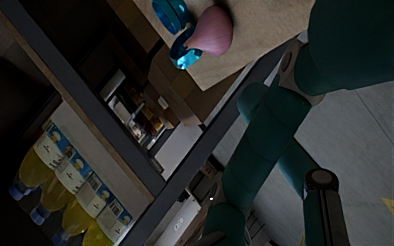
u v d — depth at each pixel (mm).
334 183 147
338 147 2722
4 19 734
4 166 1616
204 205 7481
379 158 2337
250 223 9951
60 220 1757
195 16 455
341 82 88
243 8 338
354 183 2918
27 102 1805
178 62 451
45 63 746
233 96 821
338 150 2757
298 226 5821
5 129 1794
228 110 818
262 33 340
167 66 942
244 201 132
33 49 743
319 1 88
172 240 8247
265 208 7299
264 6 306
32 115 1810
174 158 6560
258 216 8957
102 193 822
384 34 71
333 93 2273
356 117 2238
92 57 2338
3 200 1365
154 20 632
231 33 365
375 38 72
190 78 953
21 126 1799
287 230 6898
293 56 108
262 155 121
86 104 761
